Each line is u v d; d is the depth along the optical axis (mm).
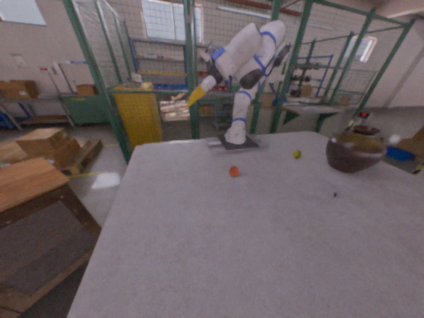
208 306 383
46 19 2963
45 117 3584
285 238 552
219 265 465
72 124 3534
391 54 2605
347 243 547
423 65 7258
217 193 738
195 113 2068
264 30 622
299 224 607
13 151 1899
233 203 687
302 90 4210
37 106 3651
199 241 527
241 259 483
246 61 507
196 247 509
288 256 498
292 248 522
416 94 8437
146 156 1010
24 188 756
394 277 460
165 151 1083
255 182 826
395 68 6773
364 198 758
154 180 800
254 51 489
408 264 495
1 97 3063
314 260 491
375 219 648
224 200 700
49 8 2907
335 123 3183
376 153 794
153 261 466
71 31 3157
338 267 477
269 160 1044
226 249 508
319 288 427
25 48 3089
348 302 404
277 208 674
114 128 1849
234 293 408
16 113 3602
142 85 2320
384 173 971
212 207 661
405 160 2911
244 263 474
